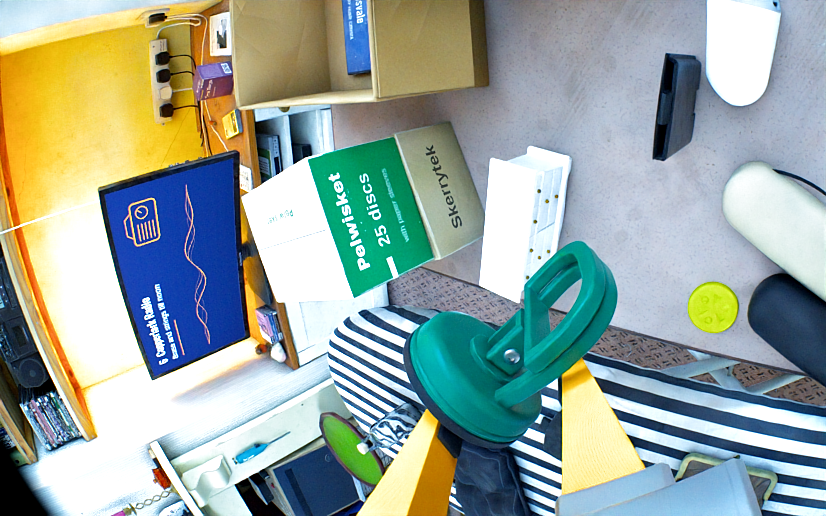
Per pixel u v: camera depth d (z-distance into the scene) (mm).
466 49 413
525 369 173
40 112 1034
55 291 1142
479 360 152
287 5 561
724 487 56
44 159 1075
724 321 373
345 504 1691
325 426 1499
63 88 1093
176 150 1502
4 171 931
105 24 1063
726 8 267
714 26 284
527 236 407
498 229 423
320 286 425
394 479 124
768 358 353
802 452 286
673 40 351
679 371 603
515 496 508
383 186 441
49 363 890
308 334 1553
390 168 451
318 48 612
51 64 1033
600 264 145
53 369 901
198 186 1139
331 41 616
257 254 1381
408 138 475
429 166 485
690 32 339
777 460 303
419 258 455
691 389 373
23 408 802
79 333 1222
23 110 975
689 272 392
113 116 1275
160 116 1391
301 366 1537
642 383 397
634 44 374
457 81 413
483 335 168
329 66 631
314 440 1582
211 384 1390
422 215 466
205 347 1389
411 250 450
